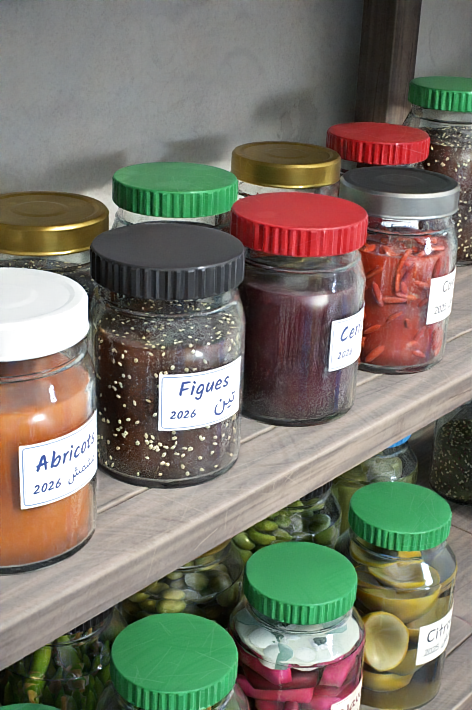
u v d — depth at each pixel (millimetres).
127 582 541
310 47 1061
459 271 967
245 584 795
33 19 810
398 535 855
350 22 1097
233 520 595
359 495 904
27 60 816
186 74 945
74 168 880
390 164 854
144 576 549
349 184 725
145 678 685
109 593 532
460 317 862
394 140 856
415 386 738
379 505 890
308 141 1100
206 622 740
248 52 996
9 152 827
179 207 691
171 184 703
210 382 578
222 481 609
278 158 787
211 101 978
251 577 790
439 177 753
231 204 715
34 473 498
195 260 563
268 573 795
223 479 611
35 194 670
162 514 575
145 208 693
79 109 867
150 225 617
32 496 502
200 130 978
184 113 956
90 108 875
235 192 717
